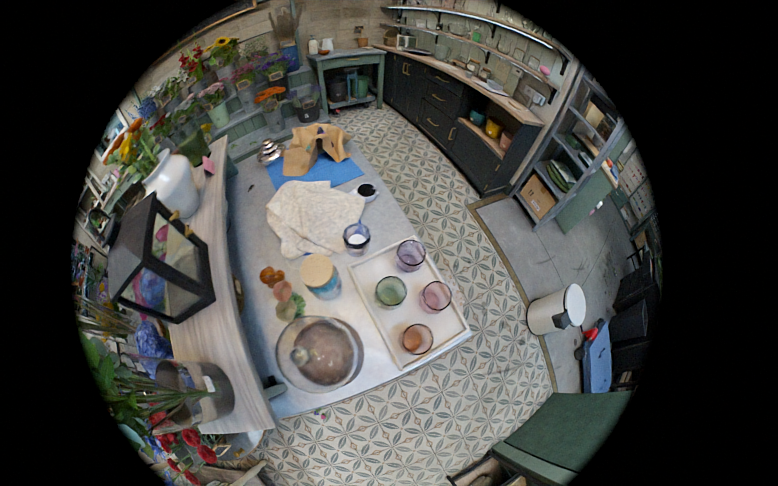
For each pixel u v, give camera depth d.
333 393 0.414
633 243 1.517
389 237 0.551
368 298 0.486
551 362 1.031
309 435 0.934
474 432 0.911
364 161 0.657
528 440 0.660
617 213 1.756
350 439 0.933
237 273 0.516
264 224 0.570
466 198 1.525
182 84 0.801
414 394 1.039
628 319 0.693
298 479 0.781
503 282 1.273
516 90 0.822
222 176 0.449
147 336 0.364
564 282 1.261
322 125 0.624
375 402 1.026
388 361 0.442
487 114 1.233
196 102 0.938
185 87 0.867
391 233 0.556
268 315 0.477
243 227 0.569
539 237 1.413
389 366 0.438
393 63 1.418
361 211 0.558
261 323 0.469
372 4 0.793
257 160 0.632
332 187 0.612
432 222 1.435
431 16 0.743
